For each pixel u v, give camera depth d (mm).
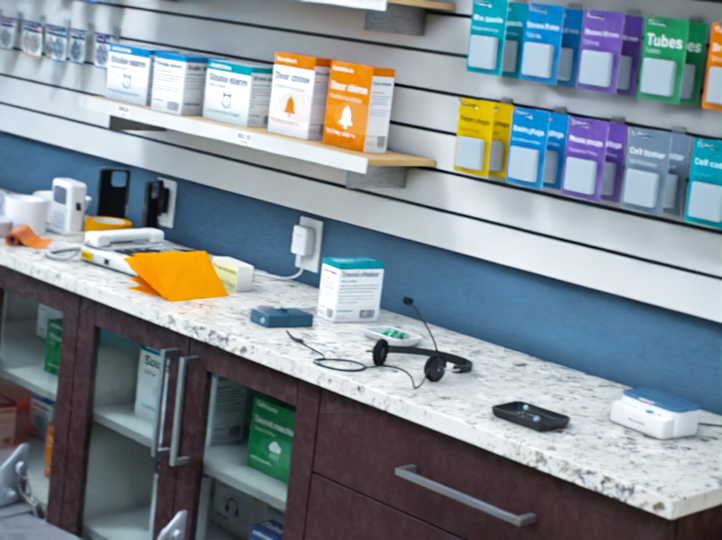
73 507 3101
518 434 2284
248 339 2689
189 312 2851
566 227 2742
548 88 2758
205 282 3016
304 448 2595
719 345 2555
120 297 2930
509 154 2720
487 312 2916
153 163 3603
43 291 3145
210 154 3469
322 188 3193
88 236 3202
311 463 2584
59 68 3864
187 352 2813
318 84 3035
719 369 2557
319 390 2562
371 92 2910
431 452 2385
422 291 3035
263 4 3300
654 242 2610
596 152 2582
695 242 2552
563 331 2788
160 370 2808
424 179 2985
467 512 2337
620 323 2697
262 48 3308
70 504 3108
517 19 2765
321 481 2568
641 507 2089
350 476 2518
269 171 3309
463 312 2960
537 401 2498
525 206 2807
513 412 2397
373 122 2930
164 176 3615
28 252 3249
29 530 2055
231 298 3027
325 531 2567
